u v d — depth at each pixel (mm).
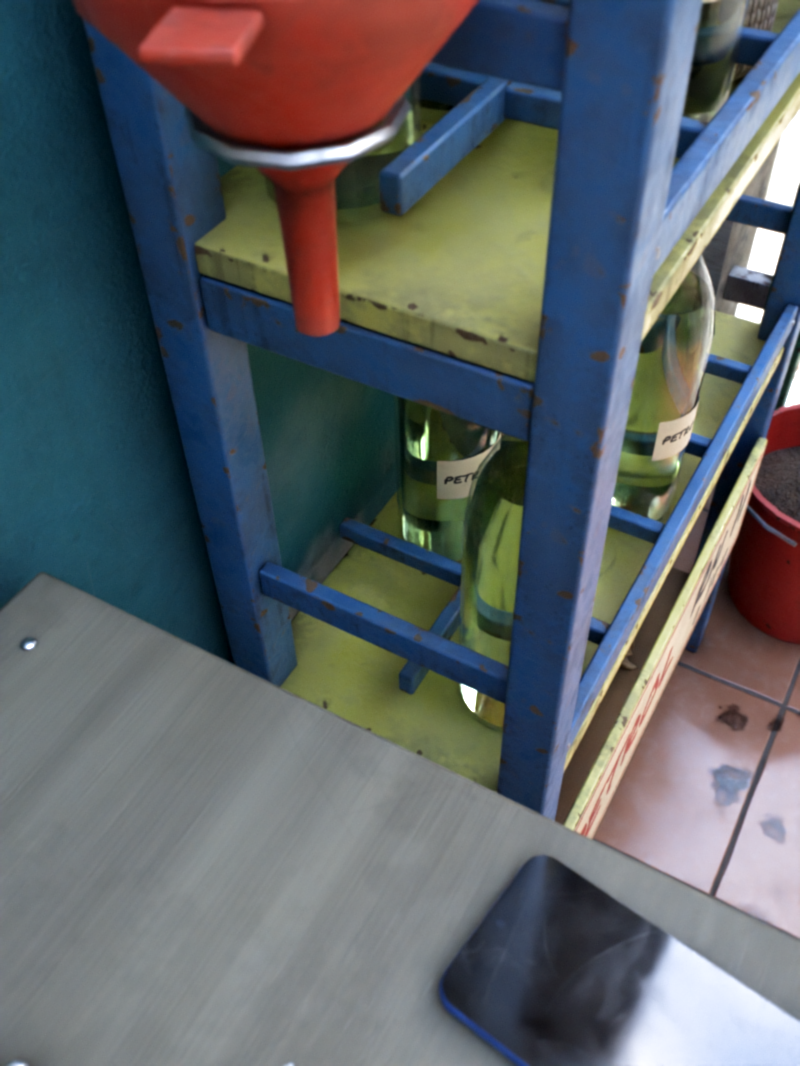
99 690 487
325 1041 379
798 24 548
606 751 880
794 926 1177
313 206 352
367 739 465
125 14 268
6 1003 391
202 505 653
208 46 240
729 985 380
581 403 440
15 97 446
